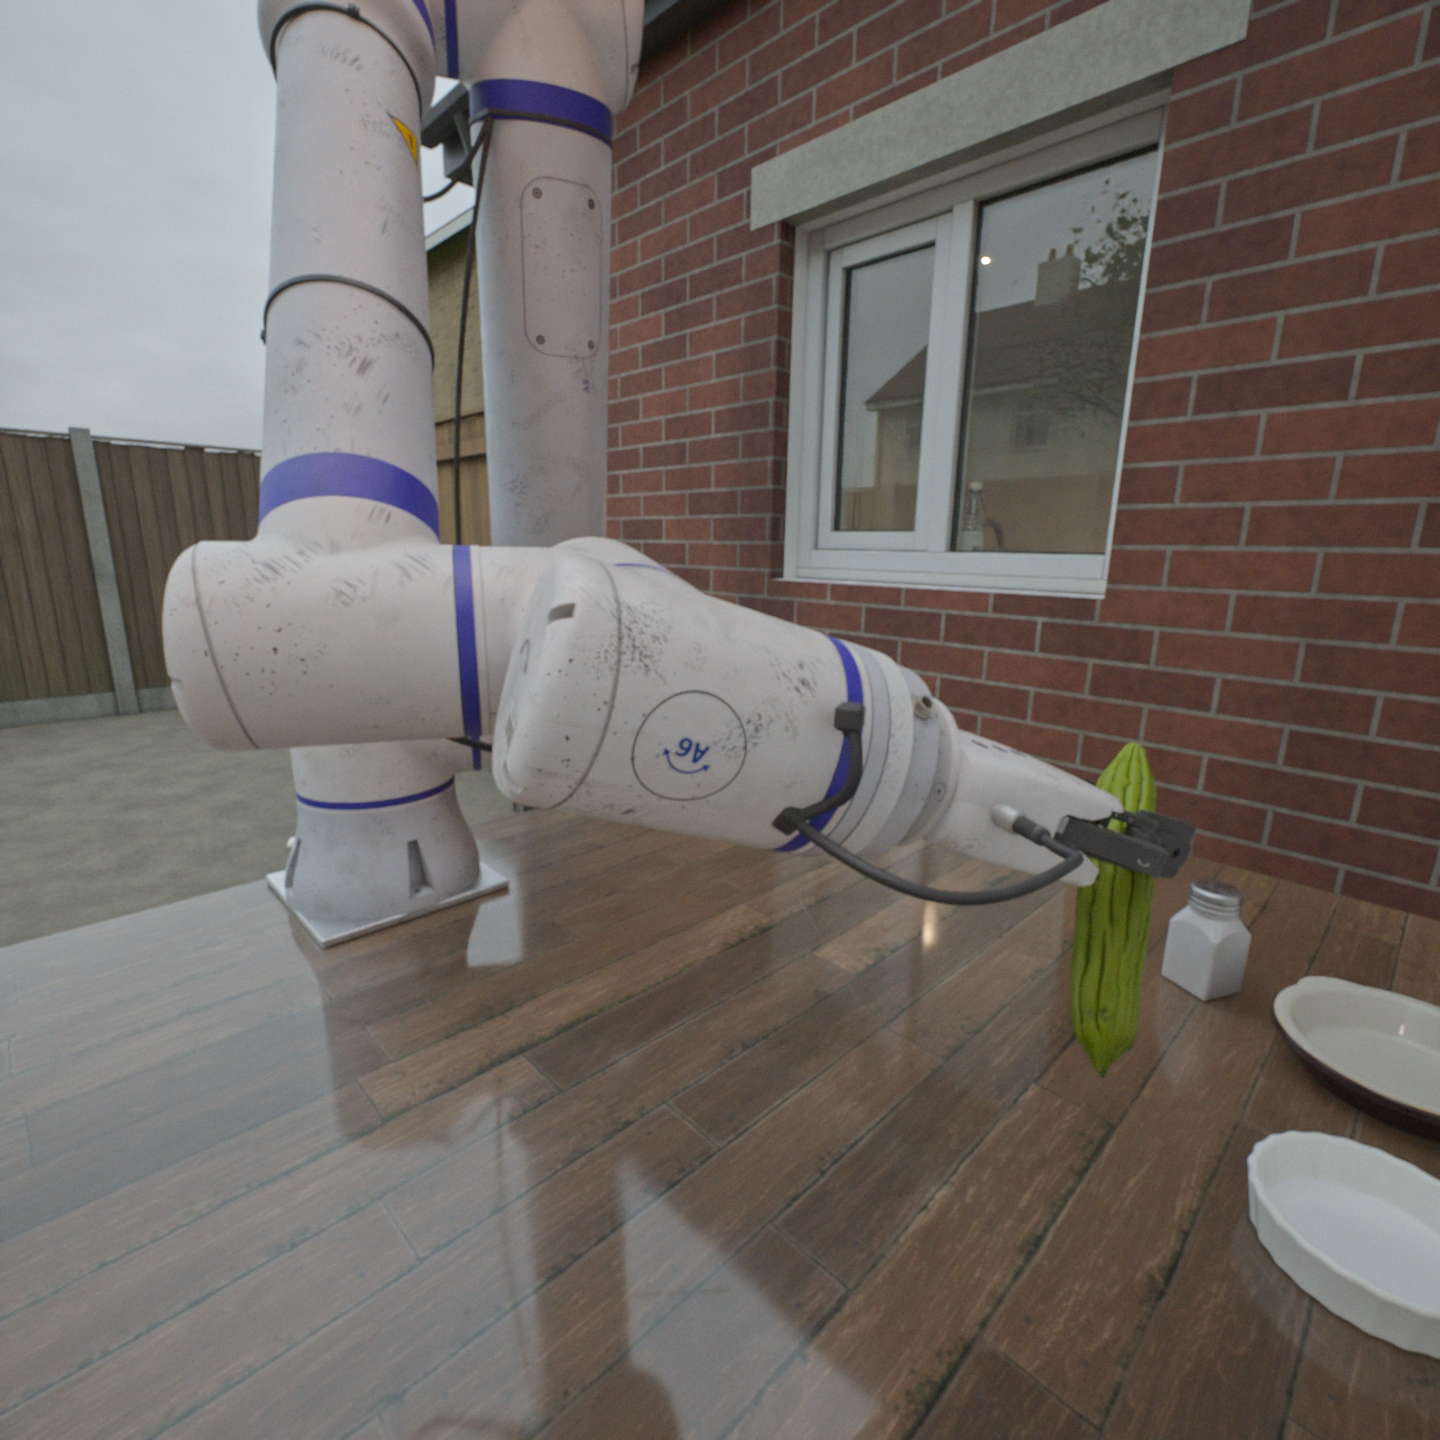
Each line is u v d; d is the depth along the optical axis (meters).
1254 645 1.306
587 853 0.940
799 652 0.293
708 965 0.694
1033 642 1.585
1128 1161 0.479
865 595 1.870
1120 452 1.513
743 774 0.276
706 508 2.227
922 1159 0.478
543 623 0.262
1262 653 1.300
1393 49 1.079
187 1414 0.332
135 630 5.087
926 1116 0.514
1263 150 1.198
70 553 4.783
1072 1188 0.458
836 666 0.299
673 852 0.947
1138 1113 0.520
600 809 0.278
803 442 2.075
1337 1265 0.378
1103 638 1.483
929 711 0.311
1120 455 1.514
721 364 2.098
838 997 0.648
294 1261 0.403
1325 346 1.180
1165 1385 0.350
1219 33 1.213
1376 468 1.159
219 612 0.316
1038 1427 0.333
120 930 0.739
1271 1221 0.410
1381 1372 0.357
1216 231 1.257
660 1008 0.629
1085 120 1.432
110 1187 0.447
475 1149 0.480
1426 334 1.098
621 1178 0.460
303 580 0.330
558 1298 0.386
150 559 5.072
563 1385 0.346
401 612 0.338
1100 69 1.339
